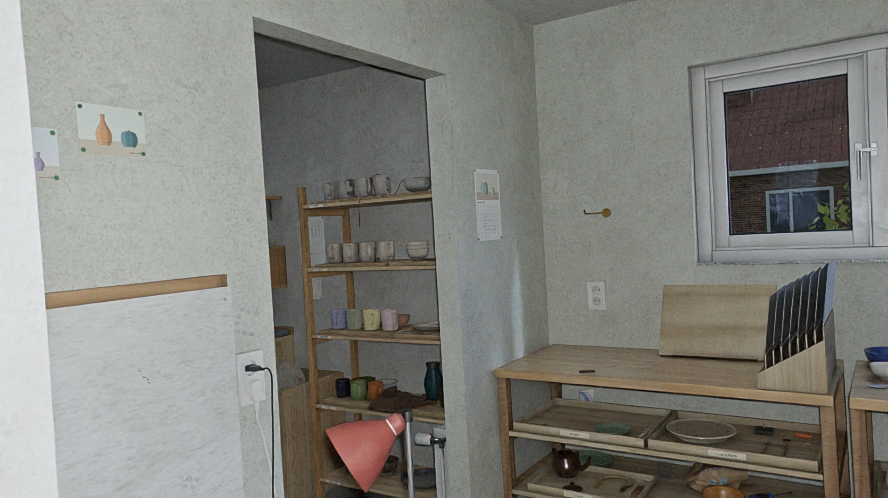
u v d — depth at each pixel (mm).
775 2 2684
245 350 1732
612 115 3059
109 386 1396
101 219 1428
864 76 2593
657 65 2940
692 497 2620
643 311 3033
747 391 2256
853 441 2120
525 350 3072
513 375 2732
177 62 1594
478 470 2687
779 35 2682
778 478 2776
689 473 2838
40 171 1330
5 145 772
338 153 3964
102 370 1385
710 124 2908
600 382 2532
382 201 3326
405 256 3740
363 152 3861
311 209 3684
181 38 1606
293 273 4223
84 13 1416
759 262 2753
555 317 3267
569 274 3215
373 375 3915
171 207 1567
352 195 3582
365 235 3888
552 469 2959
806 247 2727
